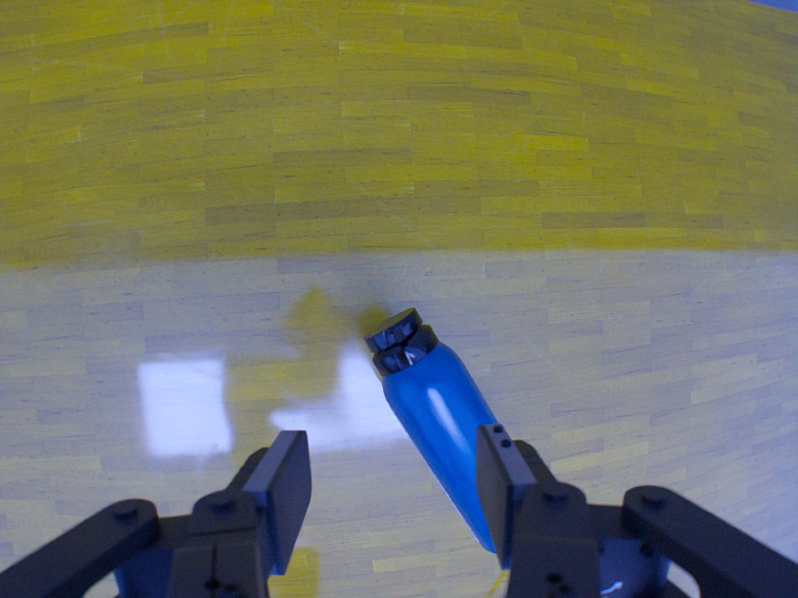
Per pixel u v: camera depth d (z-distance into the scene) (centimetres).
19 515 27.4
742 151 37.0
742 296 37.1
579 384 34.3
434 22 31.8
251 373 30.3
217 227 29.8
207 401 29.9
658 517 6.7
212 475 30.0
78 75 27.6
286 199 30.5
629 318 34.9
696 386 36.3
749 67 37.3
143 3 28.2
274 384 30.6
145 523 7.0
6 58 26.5
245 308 30.2
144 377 29.1
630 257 34.8
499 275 33.0
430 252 32.1
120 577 6.7
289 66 30.2
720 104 36.5
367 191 31.3
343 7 30.7
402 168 31.7
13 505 27.3
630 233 34.8
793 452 39.3
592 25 34.0
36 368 27.7
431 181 32.0
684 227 35.7
